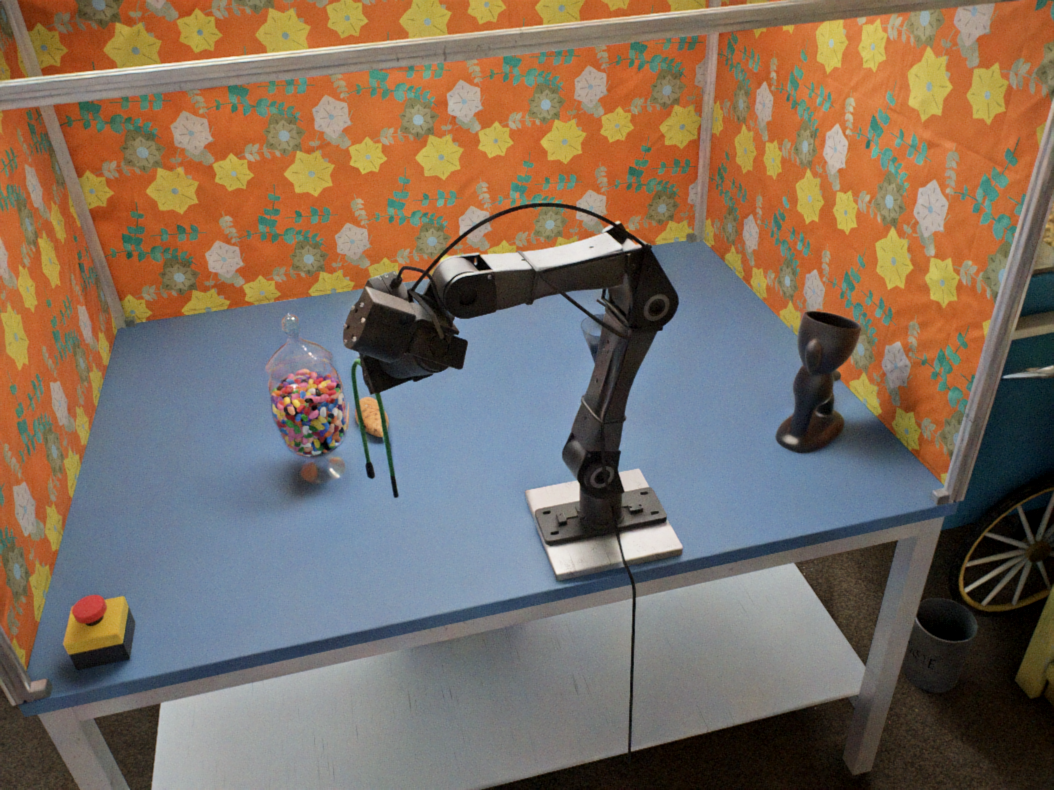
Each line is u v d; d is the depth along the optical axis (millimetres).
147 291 1944
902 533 1415
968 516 1948
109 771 1291
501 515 1409
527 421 1611
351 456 1549
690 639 1825
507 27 1826
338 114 1839
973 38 1192
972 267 1271
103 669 1194
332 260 2007
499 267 1060
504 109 1916
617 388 1212
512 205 2040
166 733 1695
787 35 1649
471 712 1705
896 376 1498
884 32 1372
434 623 1256
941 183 1304
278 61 812
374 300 1020
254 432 1619
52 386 1489
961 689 1973
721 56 1927
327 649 1233
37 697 1155
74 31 1646
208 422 1651
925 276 1377
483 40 846
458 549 1351
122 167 1794
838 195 1575
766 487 1436
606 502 1314
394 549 1357
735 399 1639
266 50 1741
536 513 1371
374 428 1558
